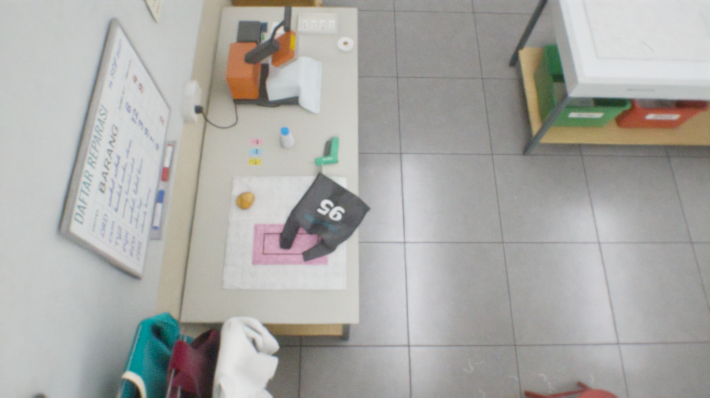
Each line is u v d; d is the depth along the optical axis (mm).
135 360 1147
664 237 2956
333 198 2086
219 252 1987
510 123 3245
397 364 2639
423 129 3212
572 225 2973
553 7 2640
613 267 2875
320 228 1989
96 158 1208
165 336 1327
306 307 1910
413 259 2869
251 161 2149
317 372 2614
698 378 2637
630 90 2411
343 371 2619
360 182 3053
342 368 2625
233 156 2158
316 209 2059
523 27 3569
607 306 2784
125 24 1406
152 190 1571
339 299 1925
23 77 953
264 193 2091
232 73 2090
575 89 2408
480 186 3061
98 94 1208
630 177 3110
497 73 3401
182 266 1934
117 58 1314
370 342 2681
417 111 3265
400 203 3004
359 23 3546
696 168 3147
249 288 1931
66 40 1103
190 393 1313
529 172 3107
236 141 2187
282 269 1965
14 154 930
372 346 2673
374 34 3510
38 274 1008
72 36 1128
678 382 2627
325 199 2079
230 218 2043
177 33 1851
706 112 3106
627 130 3037
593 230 2963
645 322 2752
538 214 2996
